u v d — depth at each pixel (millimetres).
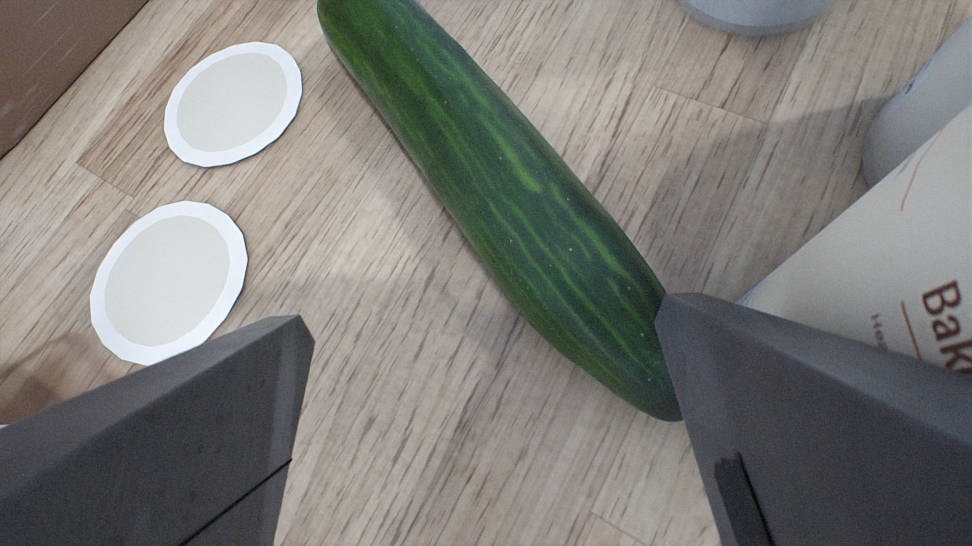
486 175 138
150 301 179
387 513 146
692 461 138
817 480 51
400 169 187
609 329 123
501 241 135
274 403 82
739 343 66
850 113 167
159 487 53
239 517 69
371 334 166
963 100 119
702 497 135
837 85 171
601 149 177
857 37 177
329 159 194
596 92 186
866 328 66
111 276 187
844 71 173
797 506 55
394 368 161
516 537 138
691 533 132
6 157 224
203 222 189
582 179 174
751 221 159
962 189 52
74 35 223
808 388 52
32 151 222
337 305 172
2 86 208
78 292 191
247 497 71
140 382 60
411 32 160
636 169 172
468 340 160
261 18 229
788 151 166
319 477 152
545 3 205
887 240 64
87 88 231
